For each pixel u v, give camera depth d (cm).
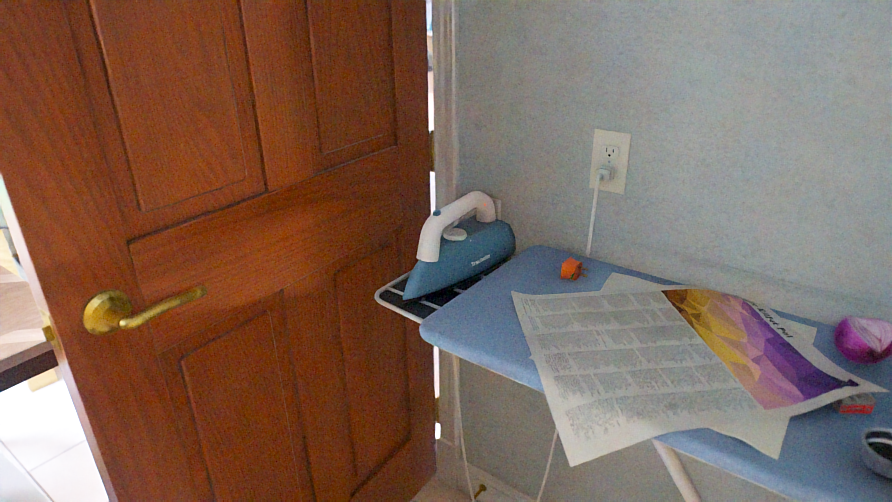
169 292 83.0
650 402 70.6
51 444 184.1
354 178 110.7
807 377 74.1
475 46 114.2
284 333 106.2
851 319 78.2
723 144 92.9
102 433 79.3
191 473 95.4
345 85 103.3
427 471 166.4
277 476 112.5
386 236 125.4
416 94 120.7
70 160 67.8
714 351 80.2
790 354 79.4
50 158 66.0
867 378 74.7
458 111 122.0
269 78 88.9
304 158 98.8
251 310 98.2
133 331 79.7
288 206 98.4
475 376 148.3
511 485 155.0
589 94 103.6
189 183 82.0
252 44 84.9
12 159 62.9
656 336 83.8
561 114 108.3
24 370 82.3
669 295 94.3
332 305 115.7
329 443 123.8
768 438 64.9
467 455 161.9
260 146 91.1
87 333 74.3
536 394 137.6
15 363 80.2
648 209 104.5
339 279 114.4
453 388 152.5
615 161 104.6
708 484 117.3
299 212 100.8
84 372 75.2
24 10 60.6
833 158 84.3
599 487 135.9
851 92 80.2
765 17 83.3
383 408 139.1
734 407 69.6
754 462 61.9
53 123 65.4
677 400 70.9
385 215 121.6
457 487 167.3
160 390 85.5
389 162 118.6
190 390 90.6
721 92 90.4
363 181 113.2
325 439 122.3
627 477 129.6
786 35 82.5
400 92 116.2
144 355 82.0
